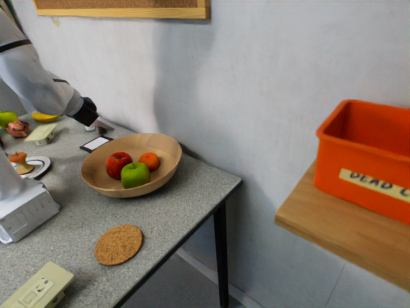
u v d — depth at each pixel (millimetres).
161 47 665
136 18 673
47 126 949
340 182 307
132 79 824
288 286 824
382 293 589
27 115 1147
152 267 482
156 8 589
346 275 635
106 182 676
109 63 867
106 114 1078
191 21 564
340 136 395
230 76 568
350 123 383
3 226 514
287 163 584
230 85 580
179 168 743
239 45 516
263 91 532
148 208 612
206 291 1152
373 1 351
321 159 307
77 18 859
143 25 669
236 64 543
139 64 762
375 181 277
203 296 1133
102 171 706
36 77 516
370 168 273
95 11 745
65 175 743
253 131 603
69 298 438
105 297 437
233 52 533
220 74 583
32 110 1851
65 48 1025
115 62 840
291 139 545
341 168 295
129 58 779
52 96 555
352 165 284
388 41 362
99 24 794
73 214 608
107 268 483
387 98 396
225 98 609
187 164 758
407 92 376
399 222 287
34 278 432
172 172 632
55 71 1210
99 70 934
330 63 424
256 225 776
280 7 432
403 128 342
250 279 967
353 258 264
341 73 421
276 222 315
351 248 263
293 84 483
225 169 741
